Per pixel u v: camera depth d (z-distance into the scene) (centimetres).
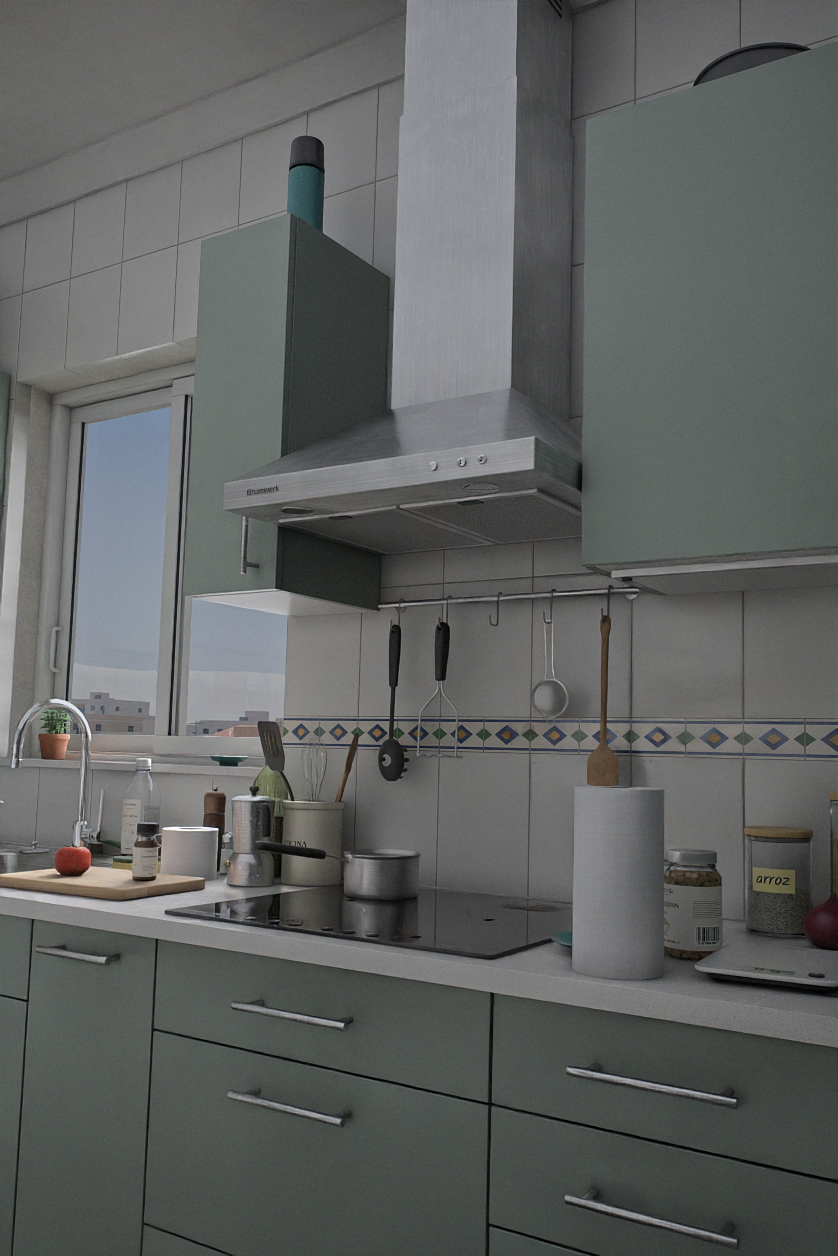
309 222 225.1
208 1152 161.3
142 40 239.9
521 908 184.0
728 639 186.5
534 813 202.8
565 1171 131.3
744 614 185.4
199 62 247.1
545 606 206.0
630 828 131.8
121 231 283.5
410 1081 144.1
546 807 201.6
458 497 173.3
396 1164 144.0
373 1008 148.4
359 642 228.6
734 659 185.6
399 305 201.9
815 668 178.2
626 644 196.4
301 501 179.0
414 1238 141.4
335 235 243.7
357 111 244.0
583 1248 129.2
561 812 199.9
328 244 215.6
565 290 207.2
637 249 166.4
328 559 212.0
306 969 155.1
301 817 212.3
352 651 229.3
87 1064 176.8
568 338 207.6
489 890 206.2
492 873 206.2
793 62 156.1
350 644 229.8
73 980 180.5
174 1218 163.6
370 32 234.0
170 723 274.0
